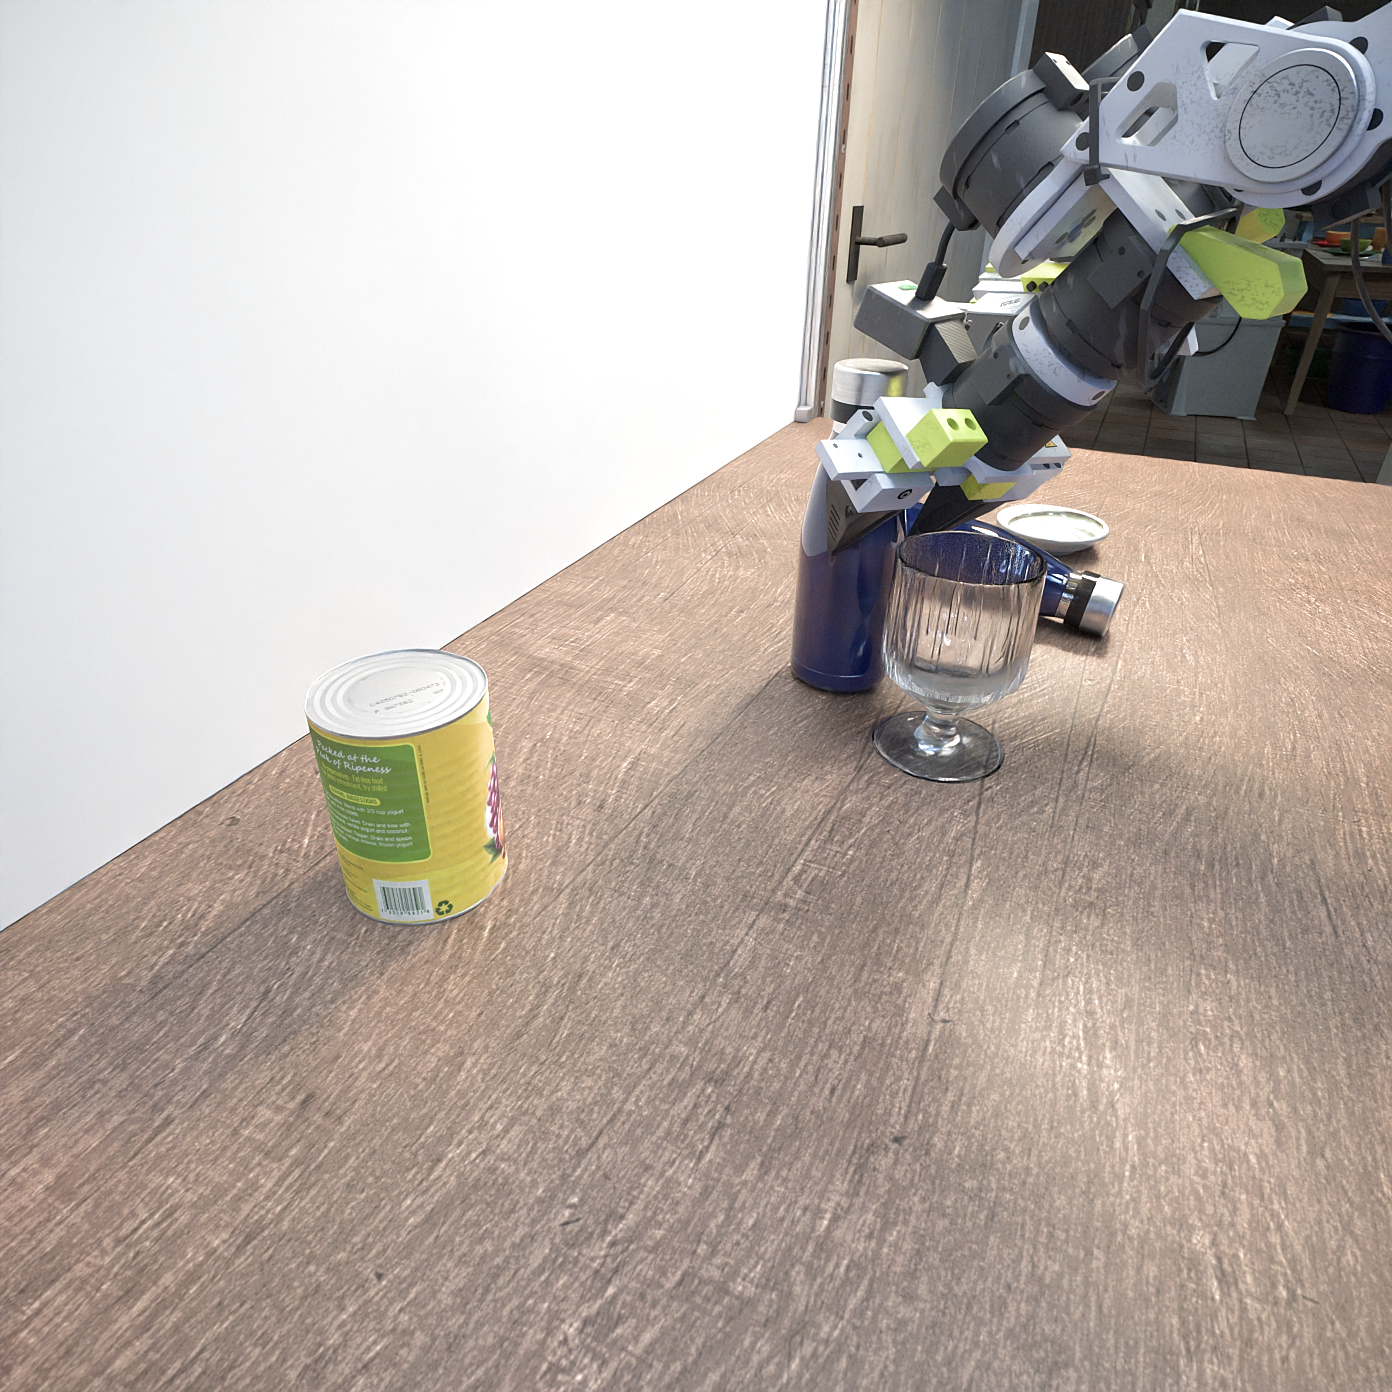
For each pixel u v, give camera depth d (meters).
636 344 0.800
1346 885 0.445
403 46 0.498
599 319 0.737
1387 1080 0.350
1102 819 0.487
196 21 0.394
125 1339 0.267
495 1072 0.347
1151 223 0.382
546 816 0.483
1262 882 0.446
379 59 0.485
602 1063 0.351
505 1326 0.272
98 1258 0.287
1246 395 4.820
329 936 0.406
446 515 0.618
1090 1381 0.261
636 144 0.729
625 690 0.599
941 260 0.480
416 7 0.500
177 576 0.445
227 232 0.429
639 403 0.828
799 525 0.876
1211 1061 0.356
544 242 0.649
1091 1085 0.346
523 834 0.469
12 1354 0.263
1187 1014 0.376
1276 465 4.125
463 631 0.665
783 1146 0.323
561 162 0.646
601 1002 0.377
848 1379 0.261
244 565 0.479
